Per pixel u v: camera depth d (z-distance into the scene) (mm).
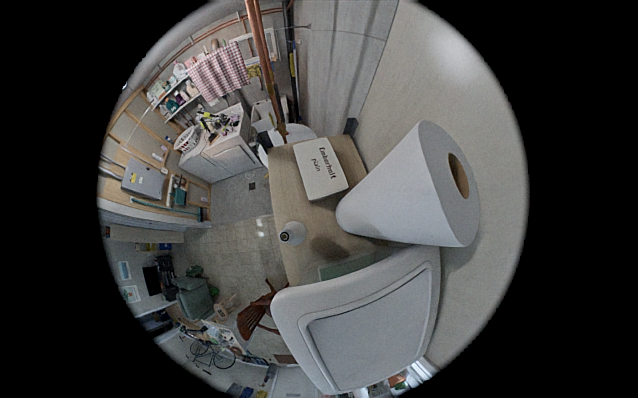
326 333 77
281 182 338
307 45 430
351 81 268
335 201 324
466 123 51
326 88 474
